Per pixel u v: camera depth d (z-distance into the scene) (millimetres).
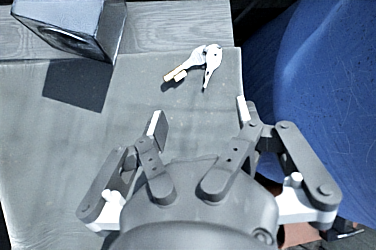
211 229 66
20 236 252
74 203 273
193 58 282
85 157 272
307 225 801
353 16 248
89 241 279
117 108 276
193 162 124
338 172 294
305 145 111
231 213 93
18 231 251
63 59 262
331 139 281
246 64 523
